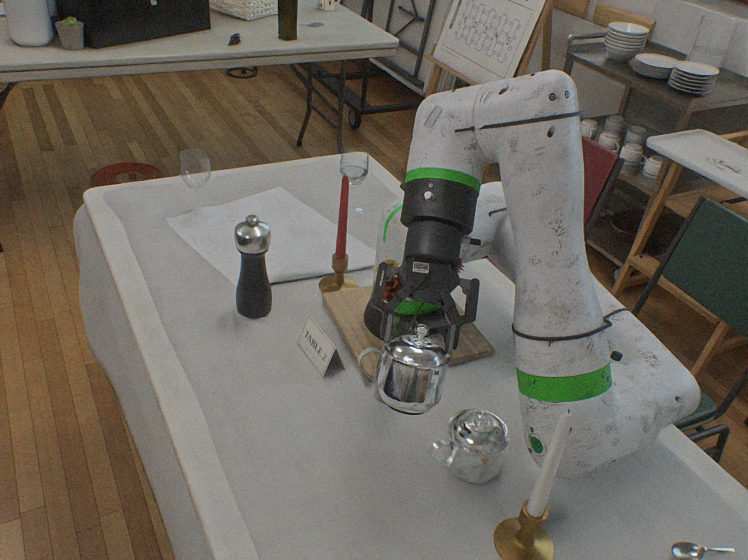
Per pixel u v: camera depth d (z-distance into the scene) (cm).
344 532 91.3
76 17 243.6
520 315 89.8
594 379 87.8
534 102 81.4
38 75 231.4
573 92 82.6
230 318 126.4
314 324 118.4
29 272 256.6
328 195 169.6
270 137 376.4
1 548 165.8
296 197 167.3
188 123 382.2
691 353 250.2
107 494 180.3
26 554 165.0
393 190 175.2
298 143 368.5
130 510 176.9
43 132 356.3
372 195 170.2
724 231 165.0
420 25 395.9
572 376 87.1
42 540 168.3
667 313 269.7
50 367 216.8
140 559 166.1
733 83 255.4
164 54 247.0
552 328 86.6
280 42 271.4
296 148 367.5
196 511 93.5
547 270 86.2
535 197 84.1
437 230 88.9
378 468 101.0
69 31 237.0
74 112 380.7
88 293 154.6
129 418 140.3
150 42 256.8
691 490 101.9
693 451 109.5
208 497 94.6
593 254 302.2
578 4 322.2
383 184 177.3
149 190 161.7
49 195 304.2
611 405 90.5
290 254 145.8
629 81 249.7
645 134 281.3
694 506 99.5
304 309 130.9
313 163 182.7
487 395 115.7
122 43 251.2
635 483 102.5
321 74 410.7
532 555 90.4
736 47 261.2
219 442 102.4
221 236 149.6
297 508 93.3
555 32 341.4
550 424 89.6
